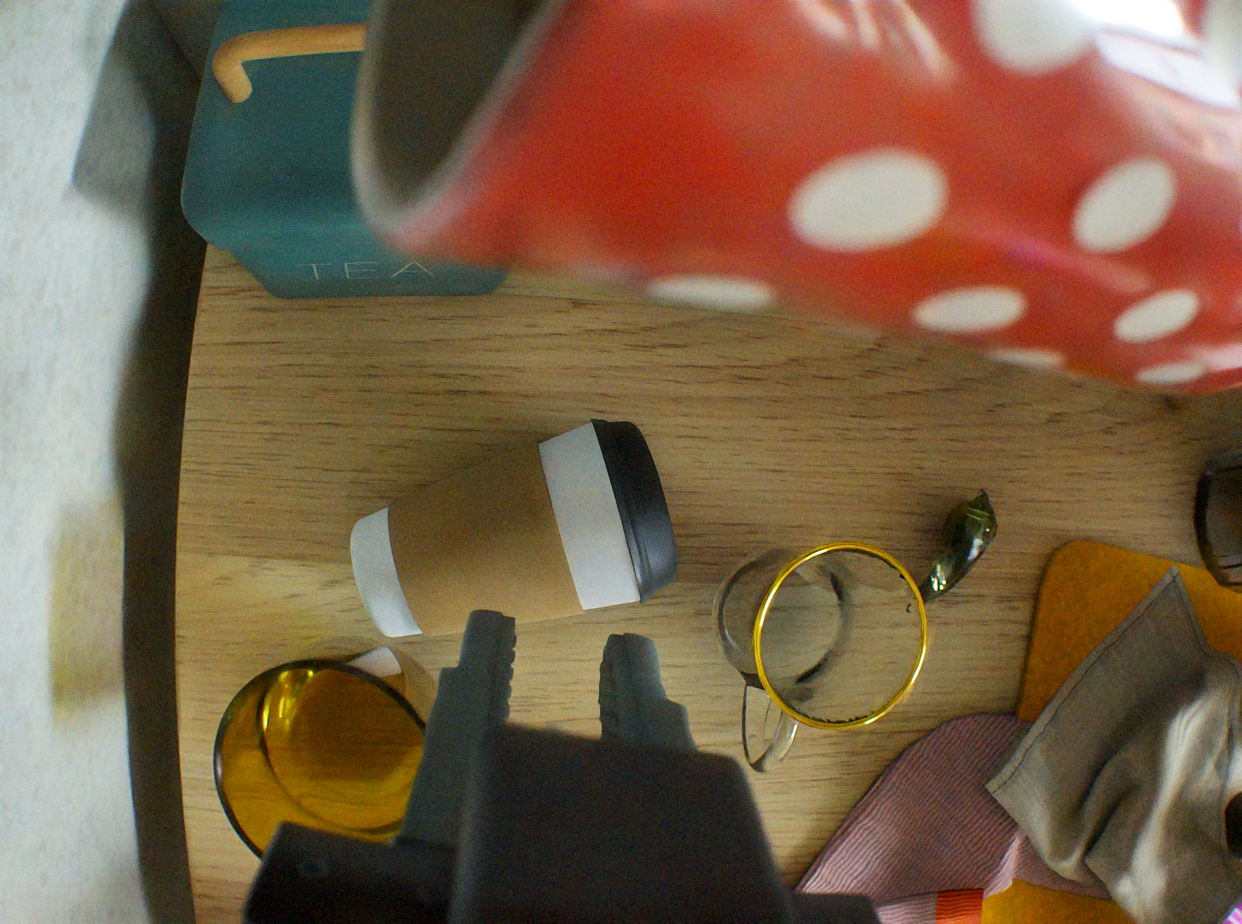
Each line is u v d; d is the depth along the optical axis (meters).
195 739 0.323
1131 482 0.389
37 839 0.232
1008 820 0.353
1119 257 0.053
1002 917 0.367
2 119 0.189
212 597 0.327
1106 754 0.371
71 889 0.252
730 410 0.360
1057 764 0.357
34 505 0.248
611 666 0.200
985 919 0.366
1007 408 0.379
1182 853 0.371
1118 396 0.390
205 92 0.237
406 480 0.341
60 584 0.269
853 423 0.367
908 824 0.360
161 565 0.378
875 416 0.369
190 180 0.236
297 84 0.244
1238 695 0.363
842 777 0.361
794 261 0.052
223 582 0.328
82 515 0.289
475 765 0.091
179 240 0.366
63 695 0.268
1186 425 0.397
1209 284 0.059
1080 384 0.386
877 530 0.367
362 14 0.248
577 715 0.347
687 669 0.353
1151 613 0.383
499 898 0.069
